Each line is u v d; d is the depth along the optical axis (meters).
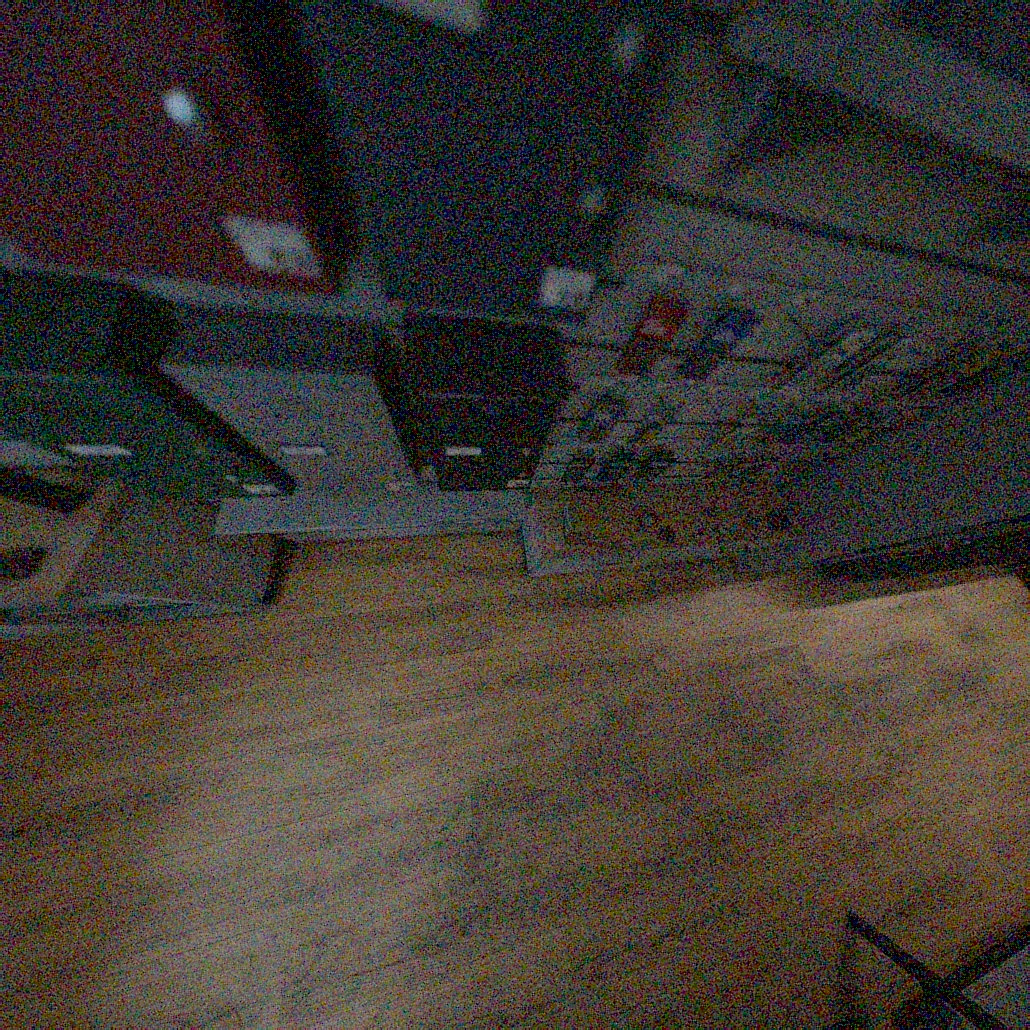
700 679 1.282
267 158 0.213
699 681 1.277
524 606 1.289
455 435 0.535
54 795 0.811
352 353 0.410
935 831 1.174
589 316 0.474
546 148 0.226
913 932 1.015
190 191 0.223
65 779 0.827
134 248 0.248
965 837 1.184
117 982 0.699
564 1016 0.796
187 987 0.713
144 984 0.704
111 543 0.621
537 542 1.056
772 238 0.403
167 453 0.481
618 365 0.537
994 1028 0.714
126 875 0.771
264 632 1.072
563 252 0.292
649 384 0.630
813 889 1.019
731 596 1.507
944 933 1.029
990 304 0.555
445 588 1.263
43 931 0.712
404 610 1.192
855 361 0.609
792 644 1.443
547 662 1.200
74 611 0.743
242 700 0.974
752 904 0.972
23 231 0.231
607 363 0.567
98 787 0.832
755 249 0.414
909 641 1.581
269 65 0.208
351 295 0.401
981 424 0.807
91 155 0.202
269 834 0.850
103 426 0.415
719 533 1.098
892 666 1.490
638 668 1.256
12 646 0.933
